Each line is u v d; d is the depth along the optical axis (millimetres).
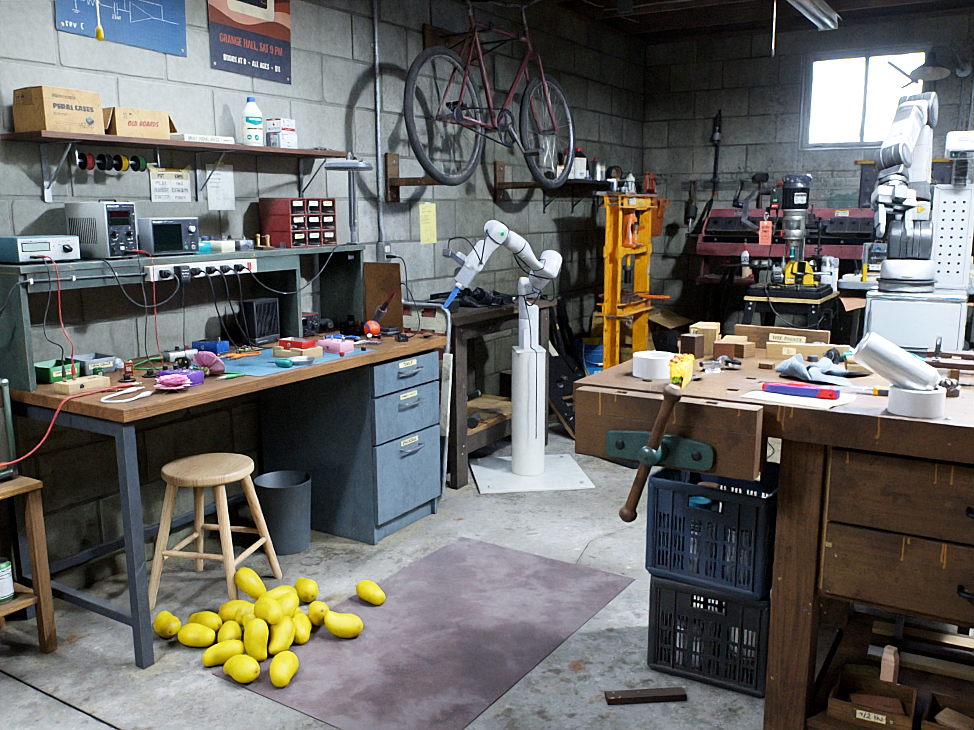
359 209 4014
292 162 3624
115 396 2435
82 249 2732
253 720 2203
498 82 4928
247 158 3415
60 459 2859
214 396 2530
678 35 6579
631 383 1989
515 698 2298
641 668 2444
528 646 2564
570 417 4885
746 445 1746
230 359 3005
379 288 3675
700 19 6101
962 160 2451
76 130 2606
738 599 2266
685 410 1802
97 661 2491
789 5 5783
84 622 2725
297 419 3445
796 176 4524
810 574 1851
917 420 1637
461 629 2668
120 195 2954
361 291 3698
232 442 3496
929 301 2399
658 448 1786
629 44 6409
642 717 2210
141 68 2976
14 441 2461
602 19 6335
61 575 2901
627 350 6100
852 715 1896
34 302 2733
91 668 2453
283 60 3521
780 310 4572
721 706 2256
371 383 3217
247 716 2220
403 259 4099
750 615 2264
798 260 4744
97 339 2934
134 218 2745
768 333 2445
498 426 4331
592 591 2928
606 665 2461
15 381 2523
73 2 2741
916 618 2729
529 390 4068
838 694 1998
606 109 6176
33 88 2518
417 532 3472
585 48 5807
